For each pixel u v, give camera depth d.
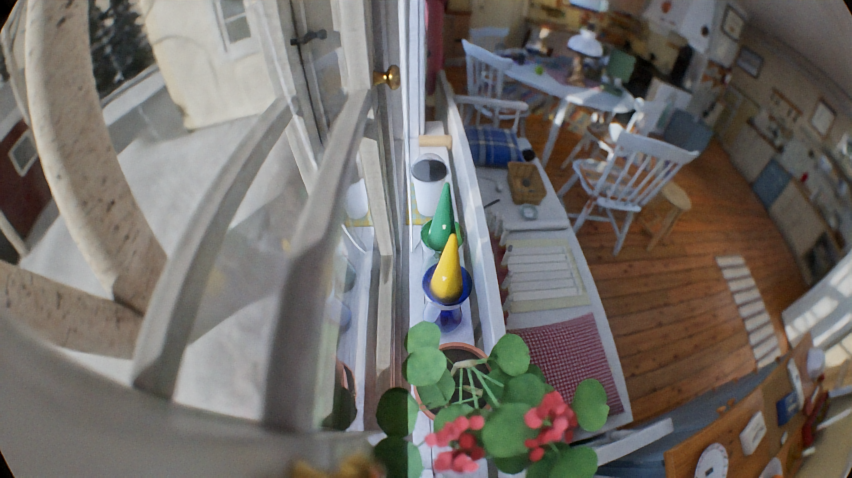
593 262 1.644
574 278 1.032
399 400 0.285
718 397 0.658
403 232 0.709
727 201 2.205
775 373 0.350
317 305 0.138
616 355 0.833
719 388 0.818
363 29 0.246
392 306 0.519
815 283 1.321
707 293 1.462
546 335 0.795
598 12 1.263
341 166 0.204
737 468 0.235
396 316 0.554
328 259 0.161
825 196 1.089
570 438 0.184
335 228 0.178
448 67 3.834
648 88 2.640
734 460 0.254
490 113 1.910
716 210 2.072
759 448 0.236
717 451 0.281
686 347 1.234
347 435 0.160
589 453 0.184
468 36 3.678
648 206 1.623
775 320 1.211
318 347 0.134
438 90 1.412
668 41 2.467
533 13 3.314
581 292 0.992
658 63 2.846
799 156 1.521
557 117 1.765
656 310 1.412
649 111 1.362
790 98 1.389
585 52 1.441
